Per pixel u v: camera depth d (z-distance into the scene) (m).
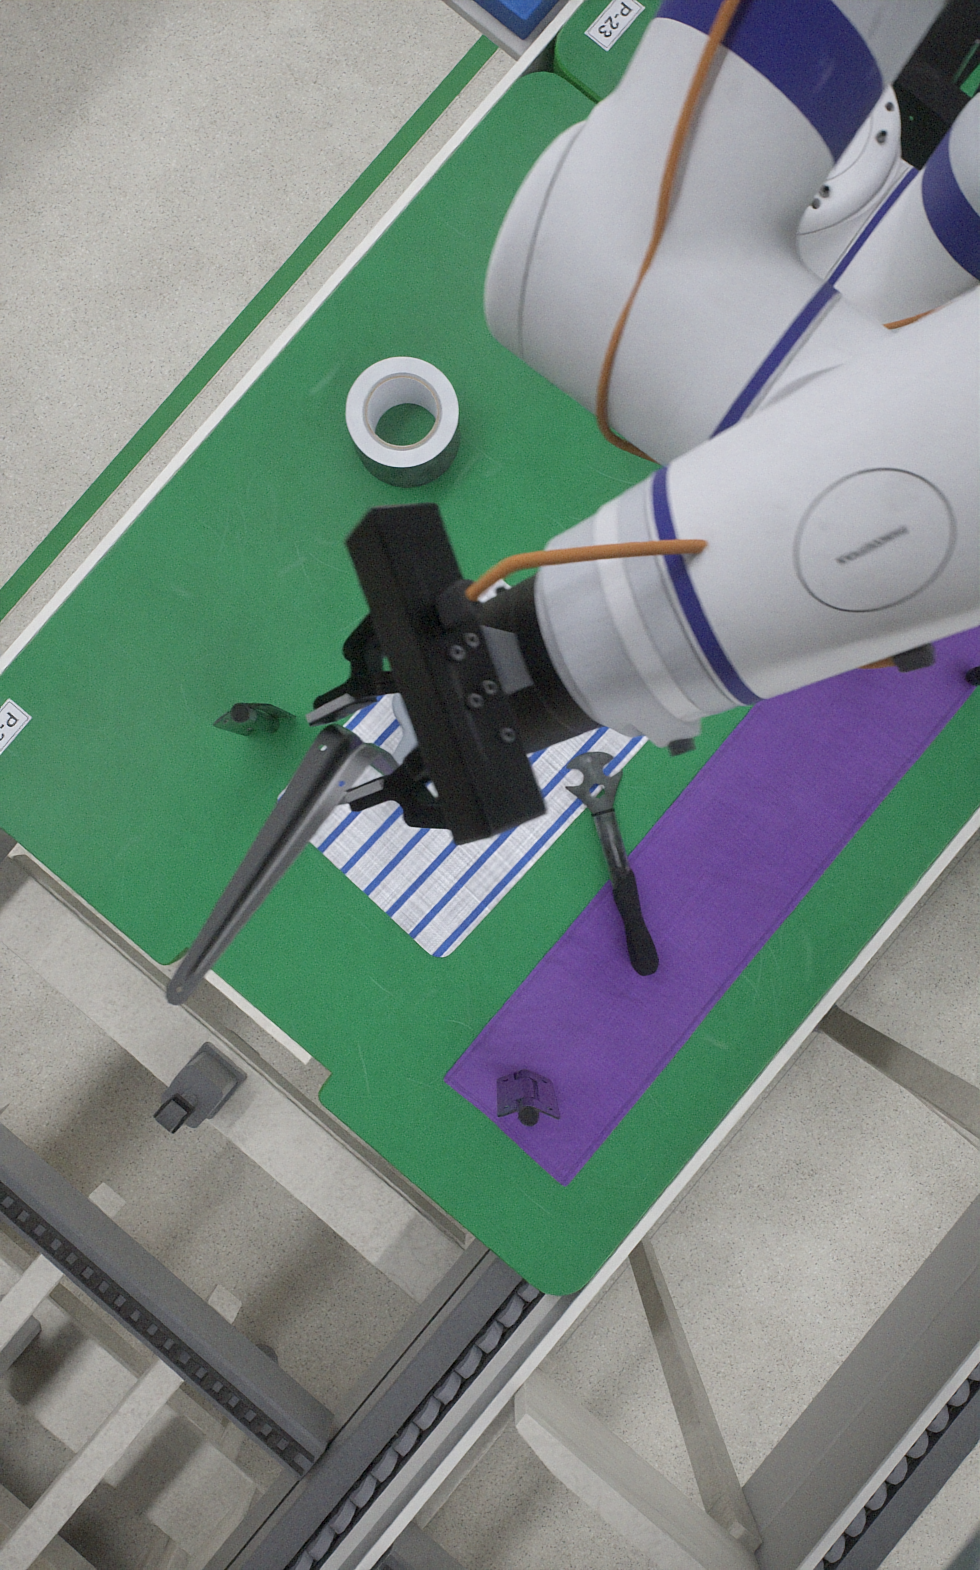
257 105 1.687
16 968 1.620
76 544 1.653
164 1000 0.956
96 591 0.839
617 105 0.304
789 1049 0.823
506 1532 1.573
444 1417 0.840
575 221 0.312
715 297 0.308
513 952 0.823
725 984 0.819
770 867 0.823
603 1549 1.571
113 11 1.696
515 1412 0.793
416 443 0.793
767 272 0.308
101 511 1.655
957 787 0.827
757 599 0.240
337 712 0.397
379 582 0.261
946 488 0.206
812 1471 0.867
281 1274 1.594
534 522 0.840
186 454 0.850
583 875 0.825
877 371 0.219
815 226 0.552
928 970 1.611
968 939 1.613
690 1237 1.593
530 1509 1.575
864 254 0.562
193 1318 0.872
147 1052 0.954
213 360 1.666
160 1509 1.066
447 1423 0.840
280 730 0.833
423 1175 0.814
